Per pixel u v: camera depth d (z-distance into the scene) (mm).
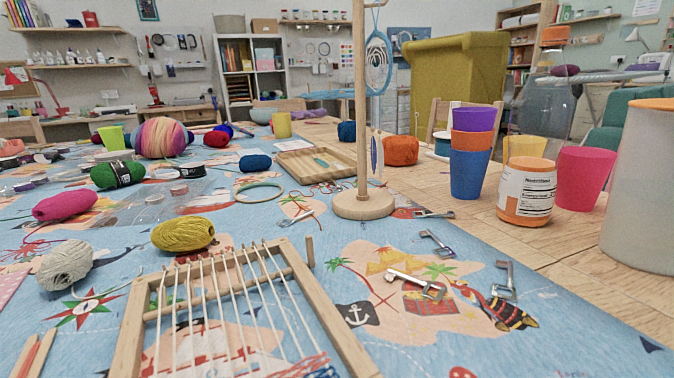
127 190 734
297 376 232
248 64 3313
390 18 4137
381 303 329
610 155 494
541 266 378
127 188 749
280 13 3596
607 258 386
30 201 696
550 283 345
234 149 1112
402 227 487
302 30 3750
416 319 305
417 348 273
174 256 441
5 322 332
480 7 4631
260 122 1634
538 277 356
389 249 429
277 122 1235
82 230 539
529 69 4601
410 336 286
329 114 4232
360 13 447
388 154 799
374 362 262
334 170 787
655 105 315
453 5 4443
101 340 301
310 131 1403
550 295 327
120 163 748
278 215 555
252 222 533
